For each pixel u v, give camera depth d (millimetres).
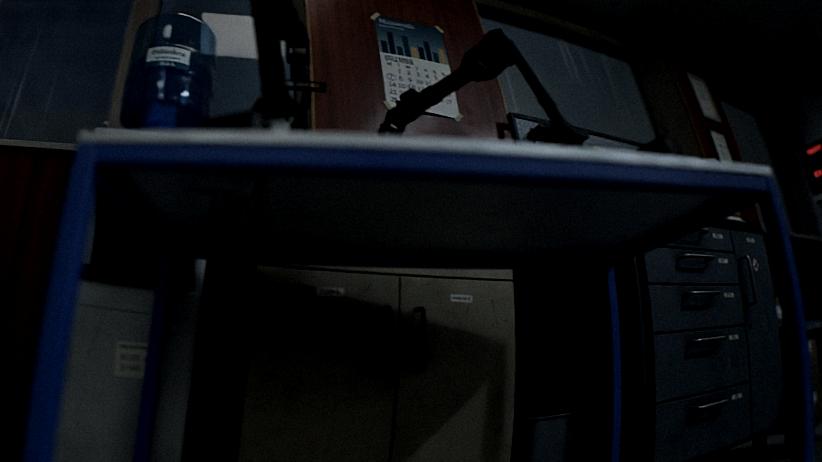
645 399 648
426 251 774
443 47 1630
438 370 807
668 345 668
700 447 546
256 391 826
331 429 785
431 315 852
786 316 222
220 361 1255
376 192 550
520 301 1238
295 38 975
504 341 812
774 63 1451
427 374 807
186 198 660
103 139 518
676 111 1564
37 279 1373
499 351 805
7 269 1388
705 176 314
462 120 1501
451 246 728
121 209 666
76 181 505
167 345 898
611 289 645
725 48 1630
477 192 502
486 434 741
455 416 766
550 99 644
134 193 668
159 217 764
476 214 571
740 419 537
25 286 1366
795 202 1372
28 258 1399
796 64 1318
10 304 1347
